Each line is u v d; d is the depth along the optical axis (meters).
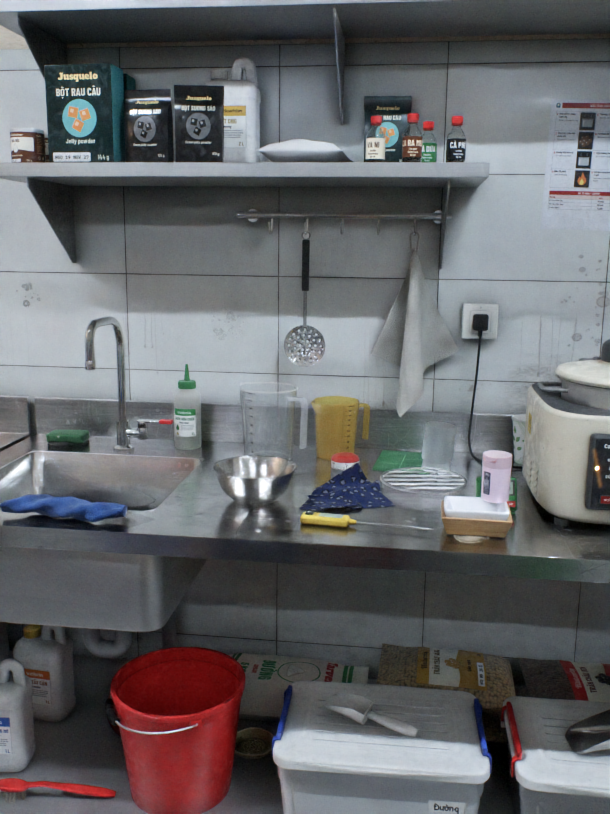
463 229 1.937
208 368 2.085
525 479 1.692
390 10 1.659
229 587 2.198
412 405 2.036
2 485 1.835
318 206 1.969
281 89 1.927
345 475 1.711
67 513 1.456
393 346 1.982
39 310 2.112
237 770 1.786
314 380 2.055
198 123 1.745
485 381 2.001
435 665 1.946
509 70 1.855
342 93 1.879
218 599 2.209
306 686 1.782
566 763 1.529
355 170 1.676
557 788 1.472
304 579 2.165
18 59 1.992
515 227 1.921
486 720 1.886
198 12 1.691
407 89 1.891
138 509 1.972
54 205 1.935
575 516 1.459
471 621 2.128
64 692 1.956
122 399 1.961
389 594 2.143
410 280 1.898
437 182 1.789
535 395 1.633
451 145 1.719
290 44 1.906
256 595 2.192
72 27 1.821
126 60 1.960
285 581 2.173
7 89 2.010
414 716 1.676
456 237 1.942
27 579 1.588
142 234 2.038
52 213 1.926
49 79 1.802
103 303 2.086
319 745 1.572
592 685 1.883
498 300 1.959
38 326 2.121
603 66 1.829
